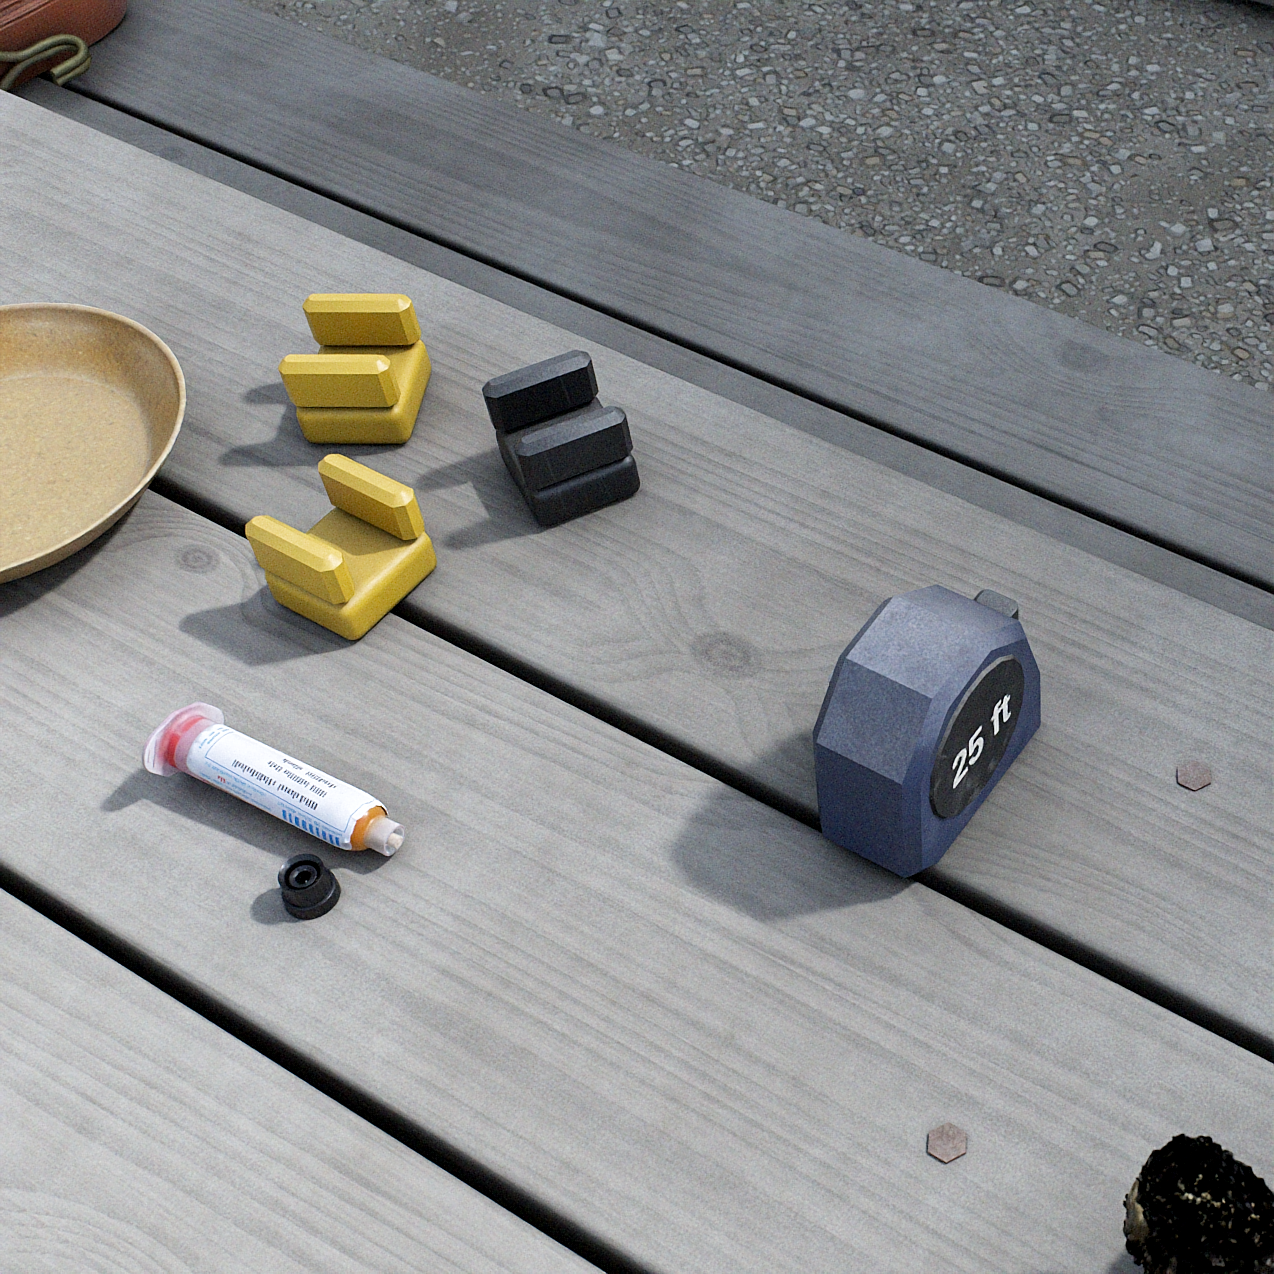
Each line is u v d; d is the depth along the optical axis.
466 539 0.714
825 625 0.684
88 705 0.666
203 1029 0.583
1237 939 0.599
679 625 0.685
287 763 0.624
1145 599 0.690
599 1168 0.553
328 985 0.593
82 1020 0.586
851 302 1.277
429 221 1.339
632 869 0.619
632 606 0.691
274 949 0.602
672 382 0.768
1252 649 0.674
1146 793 0.635
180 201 0.848
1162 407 1.207
